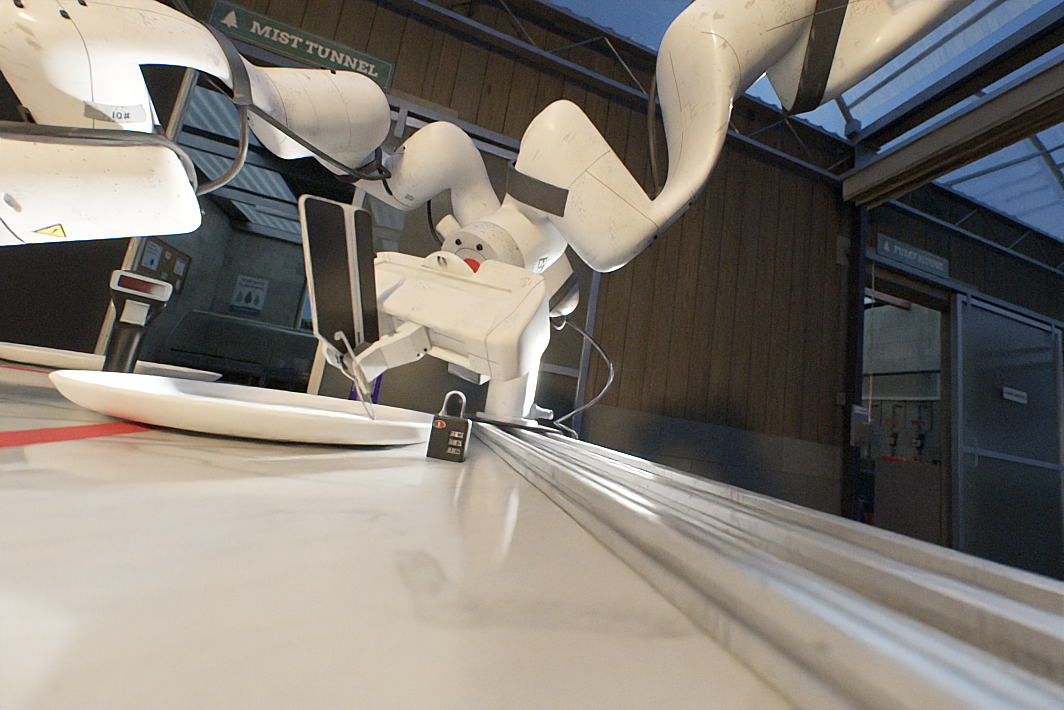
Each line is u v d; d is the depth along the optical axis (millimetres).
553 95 1965
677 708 63
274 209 4470
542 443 429
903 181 1981
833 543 125
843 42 280
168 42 265
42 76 235
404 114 1675
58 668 52
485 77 1867
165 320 4382
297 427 225
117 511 105
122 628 61
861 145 2406
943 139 1755
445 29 1833
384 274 274
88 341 890
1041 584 116
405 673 62
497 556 116
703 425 2027
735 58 263
